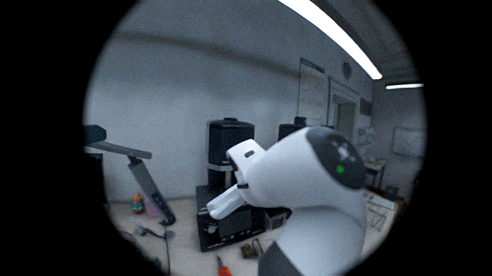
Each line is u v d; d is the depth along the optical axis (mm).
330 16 386
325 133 107
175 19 701
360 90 2181
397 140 2110
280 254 90
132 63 620
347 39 490
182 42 752
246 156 213
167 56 721
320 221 105
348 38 481
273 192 124
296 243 94
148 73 679
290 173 102
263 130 1141
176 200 814
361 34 1633
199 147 890
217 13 832
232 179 774
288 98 1248
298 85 1301
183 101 808
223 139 525
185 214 695
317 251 81
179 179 835
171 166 804
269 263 86
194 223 637
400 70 1968
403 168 1946
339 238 86
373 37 1603
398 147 2081
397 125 2129
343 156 94
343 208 104
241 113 1023
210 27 826
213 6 807
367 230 565
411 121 1863
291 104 1275
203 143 901
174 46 732
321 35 1449
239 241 544
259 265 92
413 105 1819
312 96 1410
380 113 2477
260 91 1087
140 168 461
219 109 934
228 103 963
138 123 682
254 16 981
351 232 89
